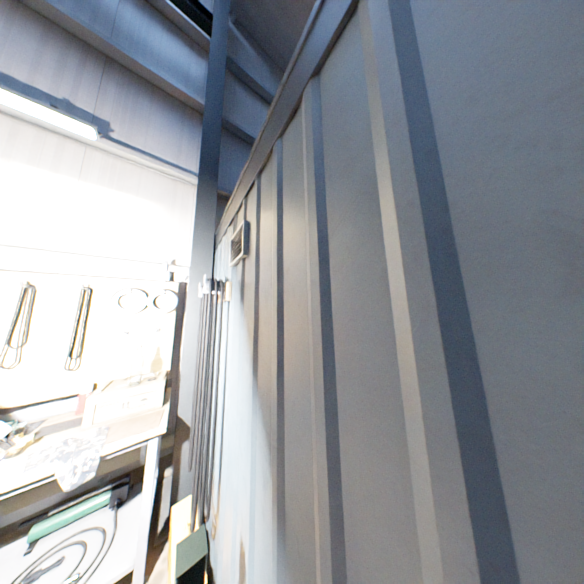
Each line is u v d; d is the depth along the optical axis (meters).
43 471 0.784
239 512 0.659
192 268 1.542
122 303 1.503
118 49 1.807
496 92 0.173
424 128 0.222
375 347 0.257
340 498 0.286
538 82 0.151
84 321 1.328
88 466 0.854
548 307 0.139
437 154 0.210
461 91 0.196
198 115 2.434
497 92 0.172
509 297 0.155
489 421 0.159
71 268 1.512
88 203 1.635
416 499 0.200
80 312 1.324
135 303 1.555
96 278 1.428
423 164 0.216
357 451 0.268
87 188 1.645
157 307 1.648
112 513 1.173
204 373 0.898
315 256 0.377
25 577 0.891
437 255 0.196
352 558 0.261
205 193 1.711
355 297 0.294
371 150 0.291
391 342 0.239
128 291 1.485
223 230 1.386
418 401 0.198
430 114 0.220
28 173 1.442
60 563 0.935
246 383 0.707
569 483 0.126
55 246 1.475
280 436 0.448
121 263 1.578
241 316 0.819
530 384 0.143
